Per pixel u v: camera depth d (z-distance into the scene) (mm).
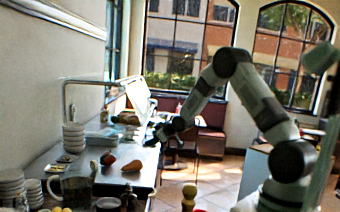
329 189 4199
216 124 4788
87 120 2468
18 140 1292
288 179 767
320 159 603
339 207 3618
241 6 4005
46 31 1422
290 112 4852
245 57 817
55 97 1684
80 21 1866
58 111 1764
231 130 4953
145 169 1553
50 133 1678
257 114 800
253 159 2656
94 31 2234
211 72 882
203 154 4630
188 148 3485
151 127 2442
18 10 1108
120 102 4055
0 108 1104
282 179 780
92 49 2329
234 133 4982
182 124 1073
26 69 1276
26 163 1402
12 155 1251
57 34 1570
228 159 4879
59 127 1817
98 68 2613
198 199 3296
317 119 4935
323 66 553
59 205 1207
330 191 4125
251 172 2711
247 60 824
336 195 3957
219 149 4606
